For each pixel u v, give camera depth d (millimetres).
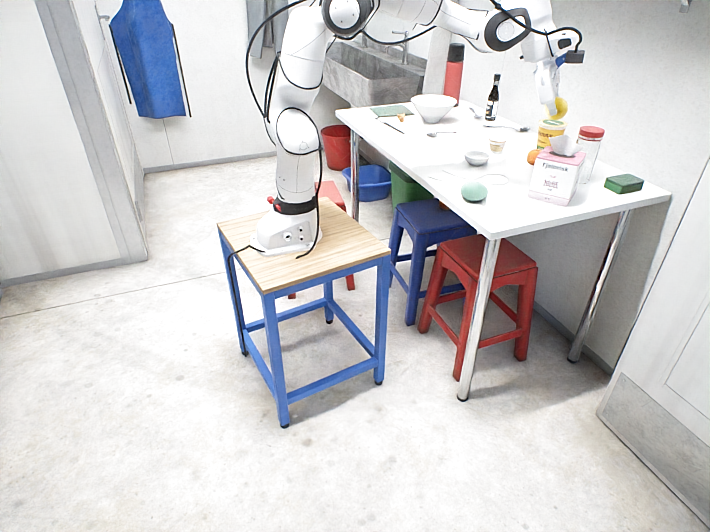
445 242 1710
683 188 1361
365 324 2011
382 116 2023
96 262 2331
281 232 1361
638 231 1529
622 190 1368
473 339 1496
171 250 2505
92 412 1622
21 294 2178
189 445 1514
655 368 1348
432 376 1765
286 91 1191
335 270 1326
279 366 1404
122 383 1731
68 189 2105
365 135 1834
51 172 2043
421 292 1934
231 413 1620
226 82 3259
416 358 1843
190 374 1769
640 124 1444
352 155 2169
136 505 1350
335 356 1851
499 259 1616
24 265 2209
